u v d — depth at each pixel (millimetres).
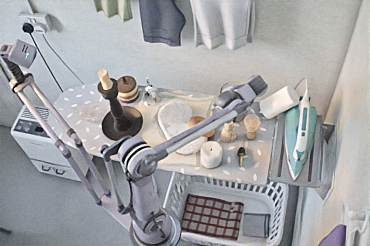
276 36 1452
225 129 1405
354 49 1285
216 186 2270
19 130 2018
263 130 1469
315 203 1647
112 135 1496
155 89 1530
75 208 2290
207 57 1638
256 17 1400
